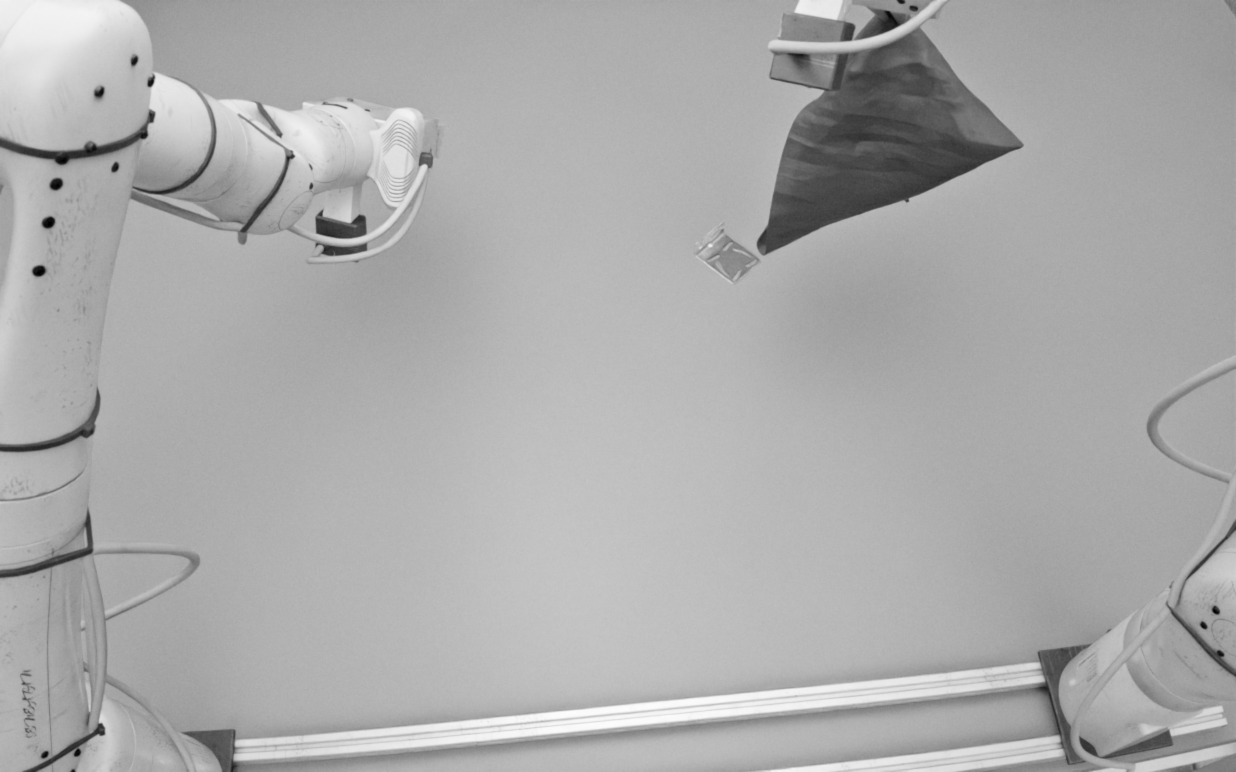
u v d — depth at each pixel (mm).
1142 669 695
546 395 1052
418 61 1343
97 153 389
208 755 818
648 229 1172
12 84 352
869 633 906
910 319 1090
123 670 906
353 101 935
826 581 933
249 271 1156
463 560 955
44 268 396
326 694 891
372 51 1358
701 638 908
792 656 896
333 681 897
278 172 663
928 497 976
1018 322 1084
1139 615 714
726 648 902
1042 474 985
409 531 973
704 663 895
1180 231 1147
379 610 931
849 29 586
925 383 1046
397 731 852
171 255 1173
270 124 720
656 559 950
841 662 892
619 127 1264
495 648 909
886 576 934
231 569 958
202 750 811
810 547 952
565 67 1328
